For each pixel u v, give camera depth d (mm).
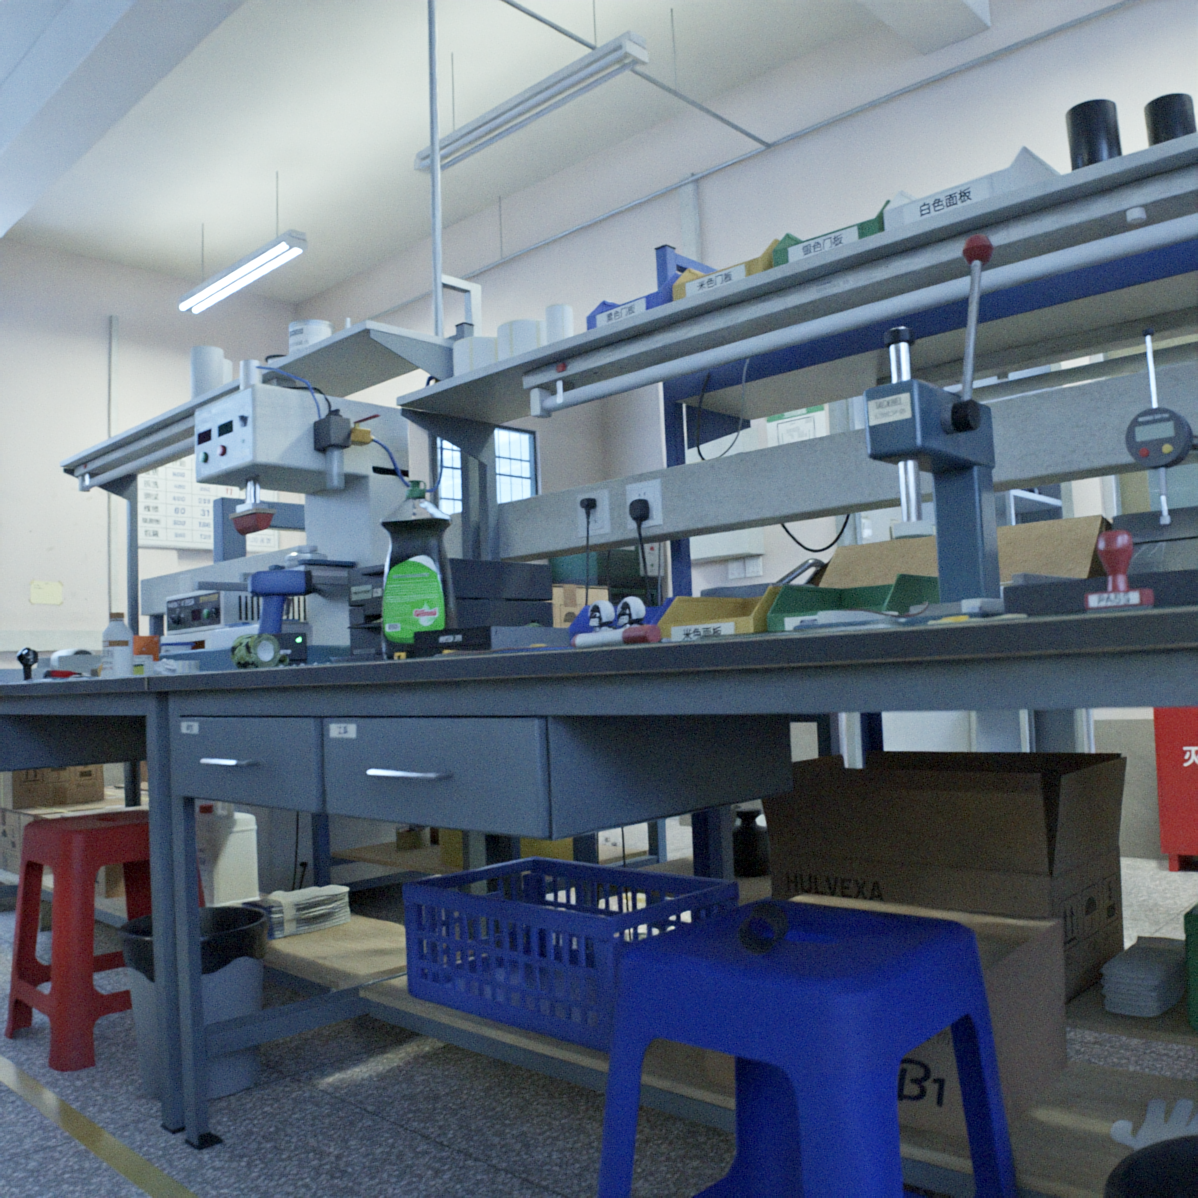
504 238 6028
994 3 4063
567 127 5250
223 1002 1878
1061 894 1640
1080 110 1256
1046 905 1617
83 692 1918
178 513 6790
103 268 6548
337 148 5338
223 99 4801
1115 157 1242
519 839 2563
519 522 2246
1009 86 4022
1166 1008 1561
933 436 1146
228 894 2588
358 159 5469
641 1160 1578
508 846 2191
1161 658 711
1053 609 940
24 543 6088
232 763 1483
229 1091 1880
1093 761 1914
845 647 852
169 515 6744
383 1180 1539
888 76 4385
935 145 4236
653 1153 1601
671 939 1103
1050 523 1874
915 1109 1231
